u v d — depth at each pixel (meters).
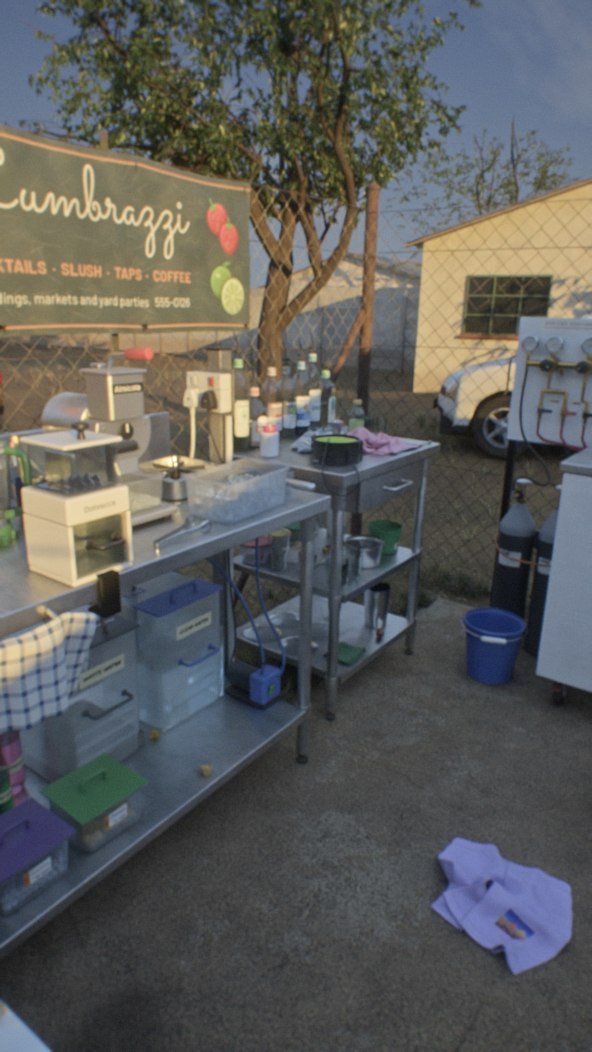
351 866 1.711
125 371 1.498
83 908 1.578
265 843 1.780
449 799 1.953
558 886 1.655
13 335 1.753
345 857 1.739
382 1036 1.310
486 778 2.045
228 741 1.872
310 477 2.093
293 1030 1.318
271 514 1.684
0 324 1.717
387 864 1.719
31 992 1.383
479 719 2.342
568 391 2.587
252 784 2.001
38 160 1.711
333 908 1.590
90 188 1.845
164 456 2.190
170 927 1.533
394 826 1.847
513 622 2.632
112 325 1.989
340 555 2.144
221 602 2.259
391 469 2.256
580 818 1.889
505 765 2.105
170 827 1.829
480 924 1.544
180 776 1.728
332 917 1.566
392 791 1.982
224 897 1.614
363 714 2.359
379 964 1.455
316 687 2.523
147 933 1.518
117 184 1.916
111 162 1.885
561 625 2.280
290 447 2.413
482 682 2.573
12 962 1.445
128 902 1.596
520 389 2.694
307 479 2.102
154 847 1.760
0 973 1.421
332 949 1.487
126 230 1.968
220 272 2.301
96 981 1.408
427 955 1.477
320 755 2.137
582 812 1.912
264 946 1.492
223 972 1.431
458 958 1.472
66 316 1.859
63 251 1.813
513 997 1.390
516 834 1.826
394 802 1.938
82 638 1.198
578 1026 1.335
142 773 1.737
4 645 1.070
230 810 1.895
